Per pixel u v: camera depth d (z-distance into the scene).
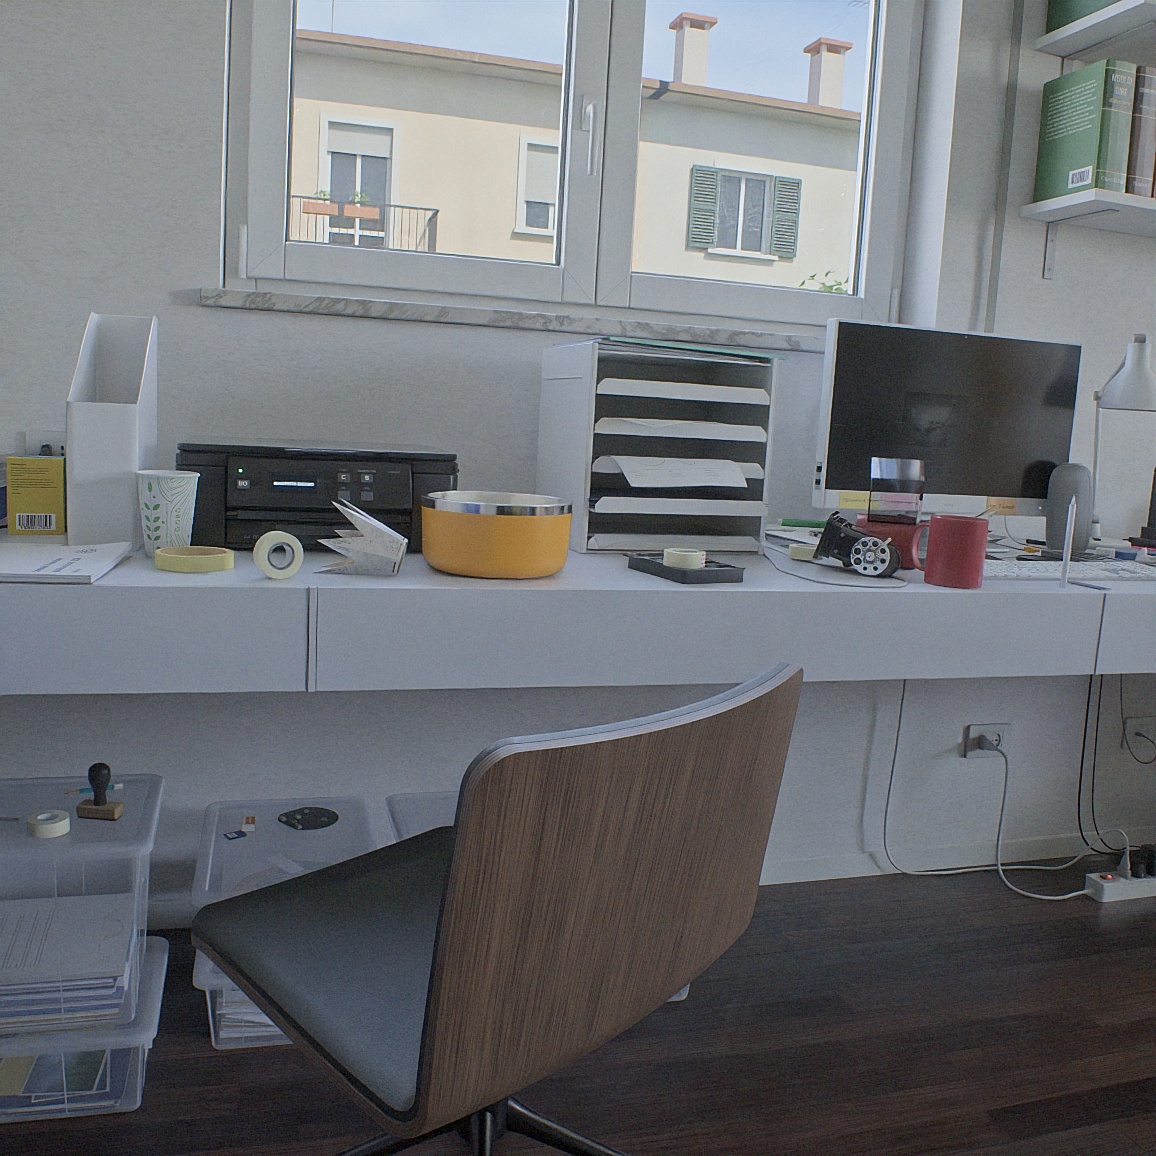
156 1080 1.455
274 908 1.045
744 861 0.988
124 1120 1.366
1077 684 2.376
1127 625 1.522
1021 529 2.265
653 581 1.370
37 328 1.677
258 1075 1.484
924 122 2.159
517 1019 0.768
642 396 1.689
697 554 1.364
